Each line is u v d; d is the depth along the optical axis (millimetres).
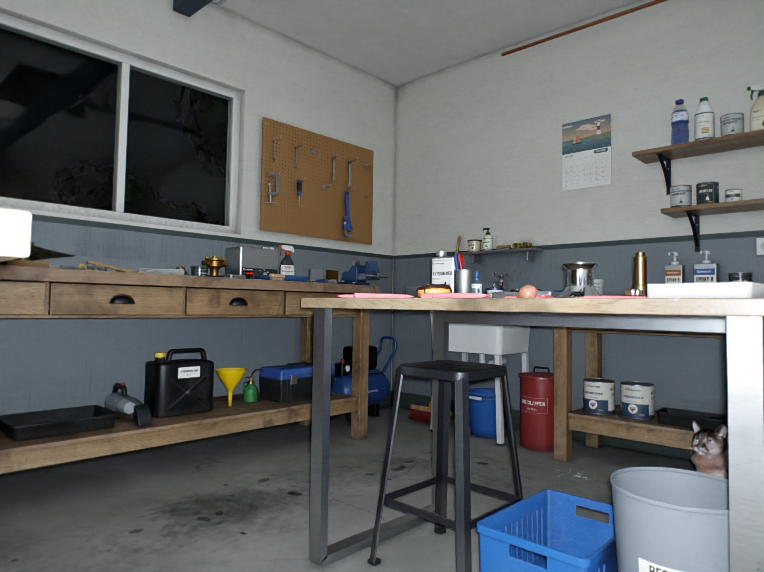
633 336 3086
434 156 4128
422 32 3552
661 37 3057
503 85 3745
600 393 2790
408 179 4295
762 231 2691
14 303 1980
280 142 3558
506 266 3663
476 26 3464
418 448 3024
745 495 910
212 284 2495
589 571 1237
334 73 3948
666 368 2961
